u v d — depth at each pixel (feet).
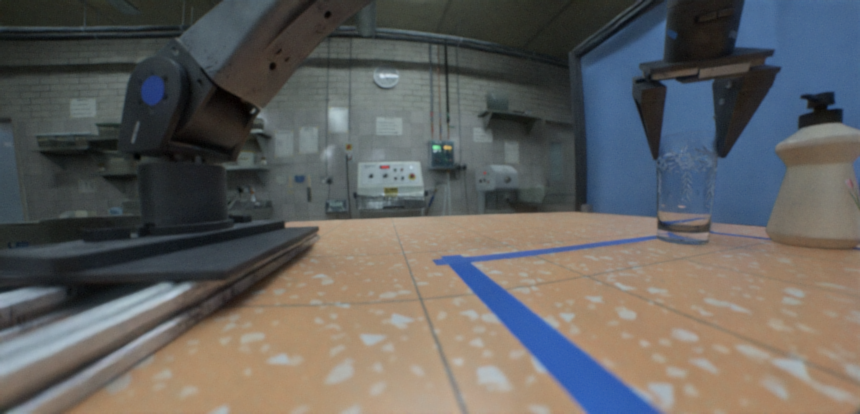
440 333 0.332
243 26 0.440
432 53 9.215
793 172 0.649
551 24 7.971
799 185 0.628
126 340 0.217
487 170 8.590
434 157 9.185
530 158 10.566
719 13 0.518
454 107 9.612
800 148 0.611
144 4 5.681
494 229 1.378
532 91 10.353
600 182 2.346
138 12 5.160
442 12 7.624
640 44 1.771
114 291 0.356
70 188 6.540
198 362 0.236
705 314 0.303
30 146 6.095
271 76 0.562
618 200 2.173
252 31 0.445
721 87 0.683
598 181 2.379
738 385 0.174
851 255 0.496
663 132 1.689
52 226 4.932
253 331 0.314
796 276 0.397
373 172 6.874
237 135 0.620
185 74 0.445
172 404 0.176
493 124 10.044
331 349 0.287
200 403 0.182
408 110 9.221
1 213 6.790
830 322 0.237
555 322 0.339
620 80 2.037
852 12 0.727
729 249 0.659
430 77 9.042
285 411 0.186
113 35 5.615
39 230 5.153
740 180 1.205
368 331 0.336
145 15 6.070
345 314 0.388
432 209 9.757
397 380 0.236
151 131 0.438
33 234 5.117
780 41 0.971
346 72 8.559
